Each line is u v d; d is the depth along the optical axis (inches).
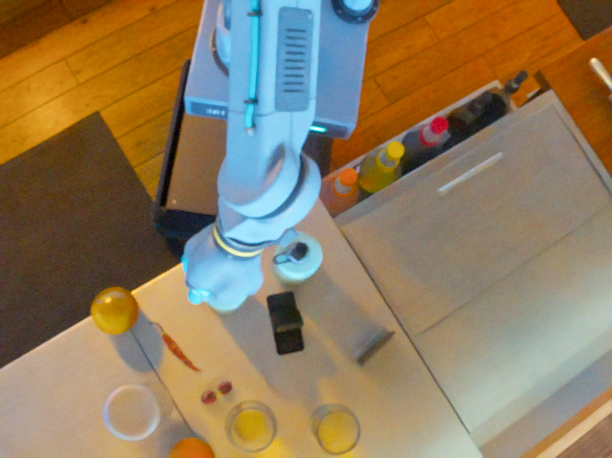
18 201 80.10
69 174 81.59
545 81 57.33
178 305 45.44
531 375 51.23
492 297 52.17
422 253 51.95
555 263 53.42
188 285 29.66
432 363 50.50
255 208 25.09
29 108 82.91
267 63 23.84
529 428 47.03
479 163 54.13
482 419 50.05
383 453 45.00
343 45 47.71
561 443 39.27
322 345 46.07
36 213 80.16
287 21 23.97
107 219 81.11
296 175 25.25
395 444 45.23
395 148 51.49
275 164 24.83
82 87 84.35
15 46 84.41
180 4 88.41
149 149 83.72
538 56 93.47
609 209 55.05
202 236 29.71
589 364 52.18
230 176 25.96
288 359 45.59
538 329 52.08
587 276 53.53
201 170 73.58
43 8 85.99
